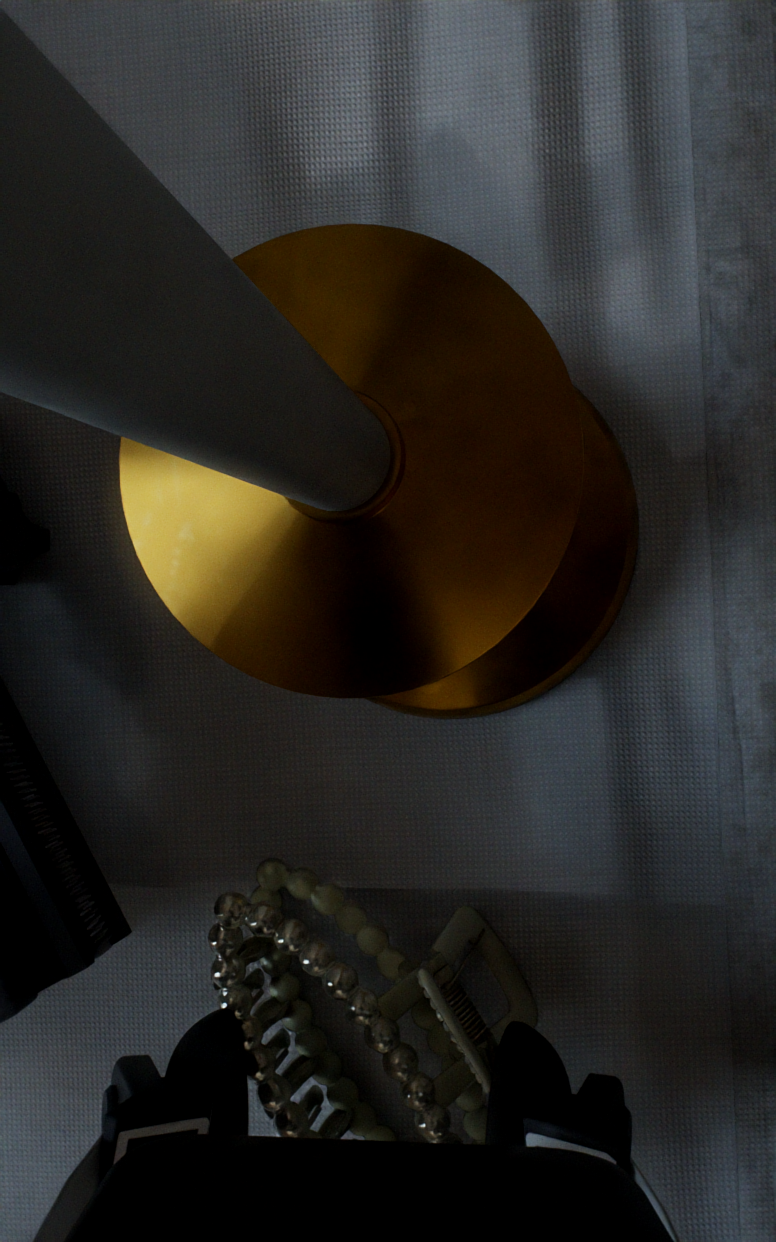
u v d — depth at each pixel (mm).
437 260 128
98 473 298
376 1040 255
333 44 287
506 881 287
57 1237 184
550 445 126
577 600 270
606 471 269
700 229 275
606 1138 210
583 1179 90
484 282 127
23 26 297
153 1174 87
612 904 285
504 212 283
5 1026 305
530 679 273
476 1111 279
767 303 274
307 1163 93
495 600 127
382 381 126
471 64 283
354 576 127
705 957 282
